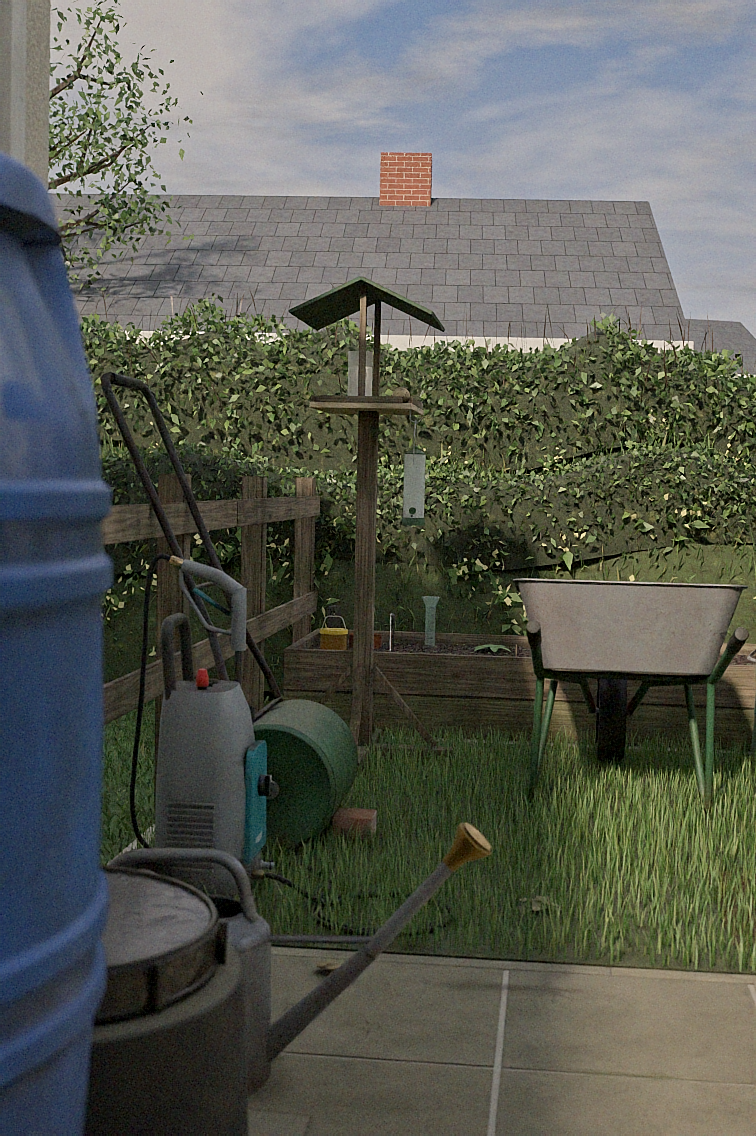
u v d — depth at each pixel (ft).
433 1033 7.664
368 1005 8.054
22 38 7.217
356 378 15.028
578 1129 6.548
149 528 11.207
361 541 14.934
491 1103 6.826
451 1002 8.130
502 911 9.852
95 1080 4.936
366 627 14.988
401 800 13.215
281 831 11.192
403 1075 7.110
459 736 15.696
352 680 15.050
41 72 8.542
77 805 3.234
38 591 2.979
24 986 2.998
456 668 16.490
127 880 6.173
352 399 14.288
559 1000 8.198
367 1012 7.947
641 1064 7.306
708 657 12.322
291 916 9.498
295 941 6.955
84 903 3.323
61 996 3.203
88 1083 4.926
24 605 2.939
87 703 3.285
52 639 3.082
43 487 2.999
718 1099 6.900
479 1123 6.590
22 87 7.242
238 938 6.795
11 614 2.932
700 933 9.453
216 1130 5.342
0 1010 2.967
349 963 6.913
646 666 12.391
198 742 9.602
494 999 8.192
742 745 16.161
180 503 12.127
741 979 8.605
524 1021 7.865
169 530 11.220
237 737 9.710
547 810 12.577
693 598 12.203
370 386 15.097
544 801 13.266
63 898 3.182
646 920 9.714
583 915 9.521
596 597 12.303
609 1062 7.324
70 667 3.171
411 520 14.344
